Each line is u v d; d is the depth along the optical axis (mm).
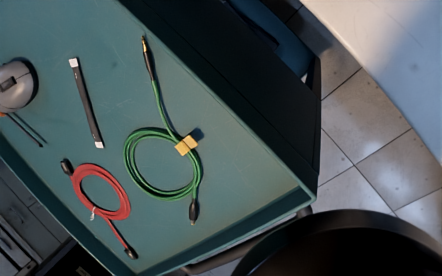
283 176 232
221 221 287
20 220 1364
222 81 209
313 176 212
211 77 201
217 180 263
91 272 1719
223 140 240
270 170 234
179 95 237
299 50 778
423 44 134
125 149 288
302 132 257
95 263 1777
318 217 84
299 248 78
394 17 134
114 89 264
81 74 274
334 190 1066
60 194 416
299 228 84
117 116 279
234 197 265
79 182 361
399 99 153
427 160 855
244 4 779
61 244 1454
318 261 75
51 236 1429
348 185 1030
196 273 417
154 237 355
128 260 421
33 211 1442
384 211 1011
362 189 1012
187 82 228
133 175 307
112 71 255
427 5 125
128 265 430
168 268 330
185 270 427
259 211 257
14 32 291
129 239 385
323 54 858
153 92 247
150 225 345
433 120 149
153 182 303
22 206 1415
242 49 298
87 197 381
